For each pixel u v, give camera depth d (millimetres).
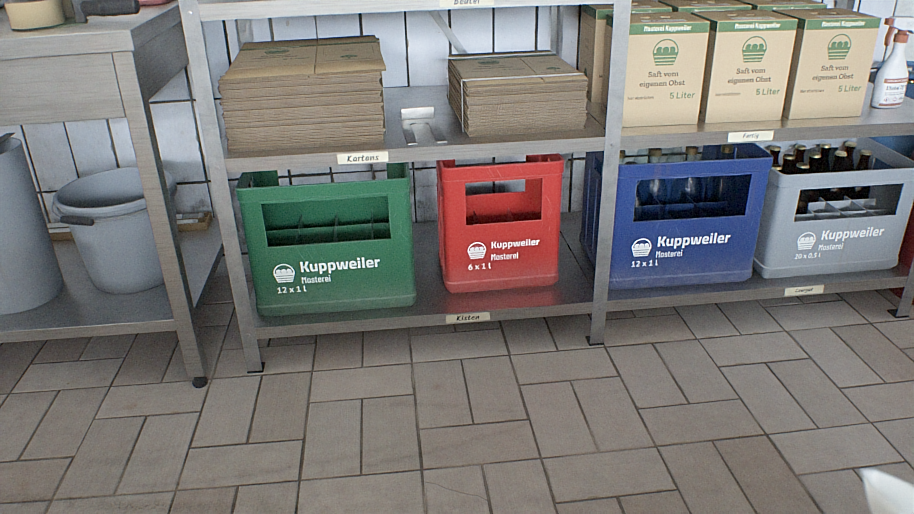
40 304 1683
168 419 1606
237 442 1534
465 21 1990
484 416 1593
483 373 1736
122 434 1562
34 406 1654
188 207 2153
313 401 1656
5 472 1457
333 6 1392
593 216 1895
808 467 1419
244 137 1539
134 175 1836
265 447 1518
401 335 1895
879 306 1958
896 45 1687
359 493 1395
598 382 1692
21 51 1297
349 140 1562
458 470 1445
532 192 1928
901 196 1776
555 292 1821
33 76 1342
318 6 1389
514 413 1600
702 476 1409
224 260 2245
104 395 1690
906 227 1906
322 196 1610
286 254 1669
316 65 1553
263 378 1738
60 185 2077
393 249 1693
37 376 1762
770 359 1753
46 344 1892
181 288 1578
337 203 1934
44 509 1366
